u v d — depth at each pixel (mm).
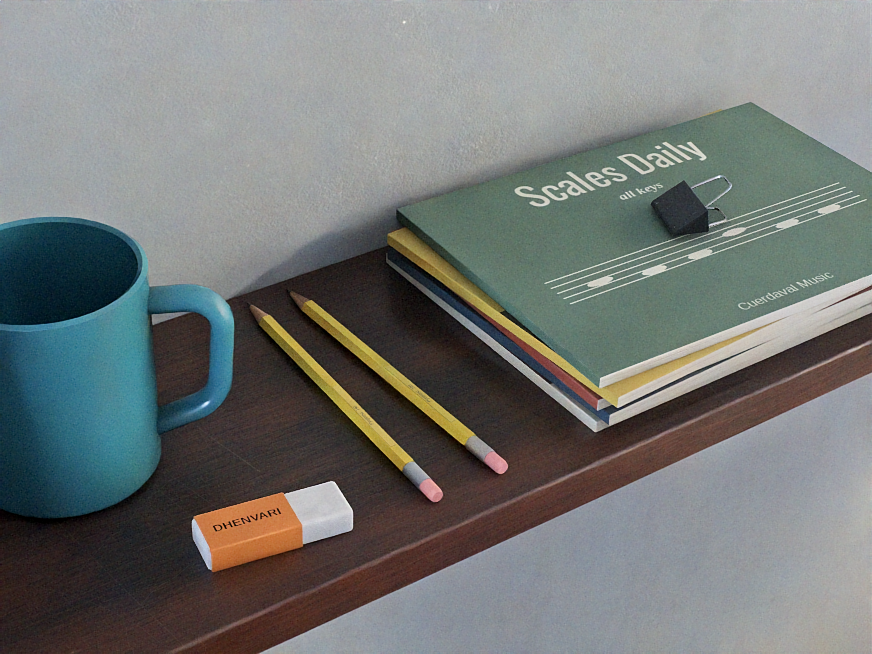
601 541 1116
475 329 800
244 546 661
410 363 782
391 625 1028
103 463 675
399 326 807
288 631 658
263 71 772
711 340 754
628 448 733
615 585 1152
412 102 834
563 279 789
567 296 777
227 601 649
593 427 741
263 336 797
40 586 653
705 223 818
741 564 1236
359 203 846
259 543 664
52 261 704
